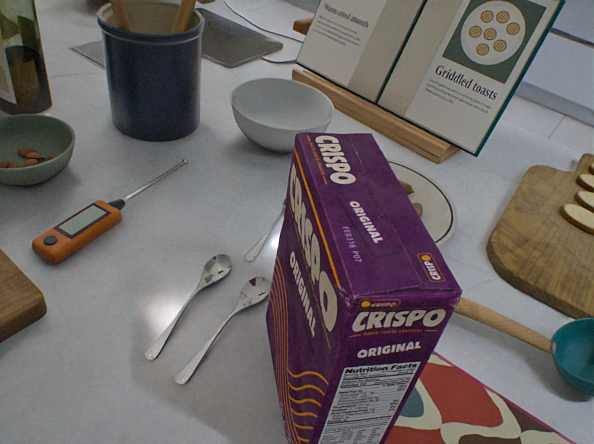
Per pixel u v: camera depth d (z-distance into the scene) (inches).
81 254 20.33
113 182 24.11
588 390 17.61
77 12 39.57
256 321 19.07
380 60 32.73
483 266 23.52
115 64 24.55
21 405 15.27
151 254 20.90
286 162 27.72
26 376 16.02
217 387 16.77
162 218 22.69
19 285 17.66
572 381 17.93
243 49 38.00
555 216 26.39
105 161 25.28
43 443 14.52
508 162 31.46
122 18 22.85
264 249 22.13
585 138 119.31
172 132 27.10
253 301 19.51
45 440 14.60
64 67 32.22
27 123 24.25
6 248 19.96
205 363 17.39
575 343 19.98
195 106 27.52
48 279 19.12
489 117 29.33
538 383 18.88
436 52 30.55
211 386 16.77
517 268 22.70
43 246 19.42
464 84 29.87
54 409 15.35
